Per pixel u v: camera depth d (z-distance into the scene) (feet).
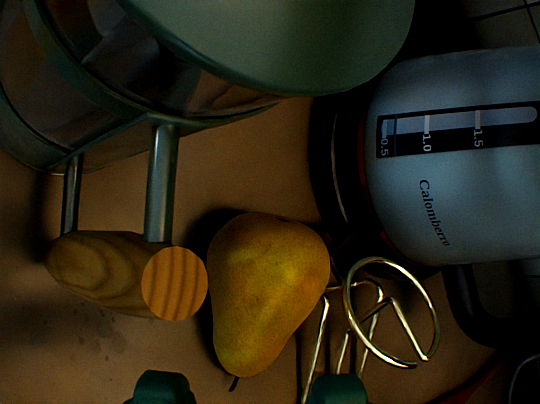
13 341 0.723
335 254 0.977
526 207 0.793
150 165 0.416
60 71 0.379
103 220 0.834
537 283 1.713
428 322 1.377
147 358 0.871
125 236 0.442
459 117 0.859
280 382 1.051
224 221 0.981
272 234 0.818
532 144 0.749
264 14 0.287
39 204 0.764
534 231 0.814
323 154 1.076
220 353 0.890
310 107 1.124
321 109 1.108
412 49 1.377
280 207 1.064
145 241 0.411
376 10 0.340
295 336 1.079
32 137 0.581
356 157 1.047
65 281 0.540
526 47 0.852
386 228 1.053
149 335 0.876
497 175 0.811
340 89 0.352
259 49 0.297
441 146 0.885
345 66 0.343
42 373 0.749
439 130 0.889
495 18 1.331
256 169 1.030
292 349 1.073
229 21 0.280
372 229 1.040
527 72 0.780
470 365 1.535
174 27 0.271
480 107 0.828
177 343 0.910
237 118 0.449
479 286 1.561
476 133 0.829
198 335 0.937
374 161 1.008
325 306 1.009
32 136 0.577
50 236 0.775
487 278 1.597
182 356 0.914
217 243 0.850
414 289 1.335
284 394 1.056
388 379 1.268
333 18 0.314
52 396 0.756
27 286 0.746
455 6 1.410
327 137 1.068
